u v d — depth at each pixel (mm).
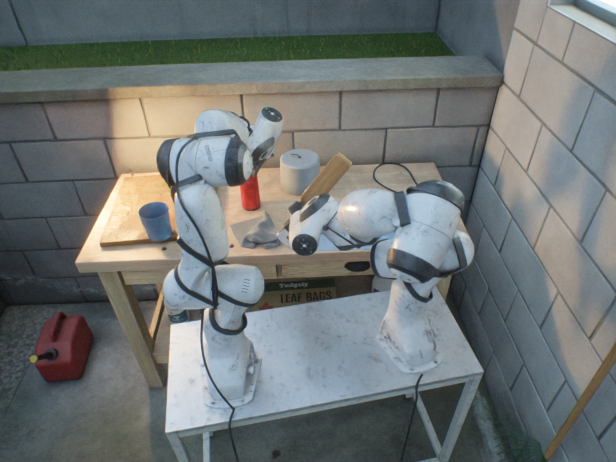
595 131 1267
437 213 884
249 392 1293
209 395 1287
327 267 1708
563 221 1452
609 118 1207
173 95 1800
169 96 1802
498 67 1880
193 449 1916
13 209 2141
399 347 1359
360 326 1482
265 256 1583
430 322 1490
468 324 2331
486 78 1814
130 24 2577
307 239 1209
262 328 1481
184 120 1897
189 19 2576
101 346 2333
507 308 1875
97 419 2024
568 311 1434
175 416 1248
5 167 1996
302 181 1812
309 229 1212
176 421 1237
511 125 1772
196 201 966
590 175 1301
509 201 1818
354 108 1898
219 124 1051
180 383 1328
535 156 1603
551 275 1527
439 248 885
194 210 970
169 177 1010
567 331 1444
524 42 1640
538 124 1570
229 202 1826
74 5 2499
